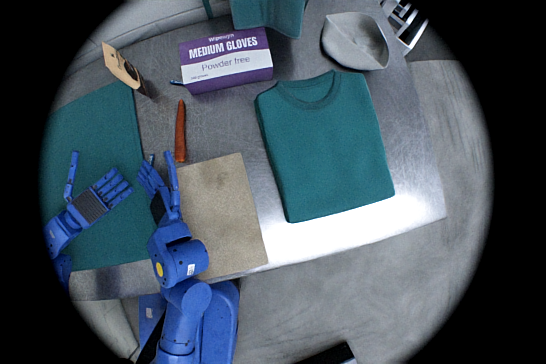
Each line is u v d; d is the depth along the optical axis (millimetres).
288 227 529
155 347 638
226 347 917
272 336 1291
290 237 528
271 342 1290
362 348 1288
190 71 471
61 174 527
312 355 1287
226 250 525
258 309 1295
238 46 472
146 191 501
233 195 528
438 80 1325
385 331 1290
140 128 534
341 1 541
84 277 526
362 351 1287
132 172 527
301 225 529
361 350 1287
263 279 1299
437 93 1323
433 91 1323
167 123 534
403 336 1288
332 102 477
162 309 849
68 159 528
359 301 1295
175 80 526
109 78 537
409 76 537
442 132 1317
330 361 1167
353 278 1298
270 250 527
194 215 527
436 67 1327
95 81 537
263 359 1287
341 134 474
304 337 1290
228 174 529
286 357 1287
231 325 921
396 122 534
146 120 534
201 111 535
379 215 529
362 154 473
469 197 1308
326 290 1297
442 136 1317
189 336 384
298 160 473
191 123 534
